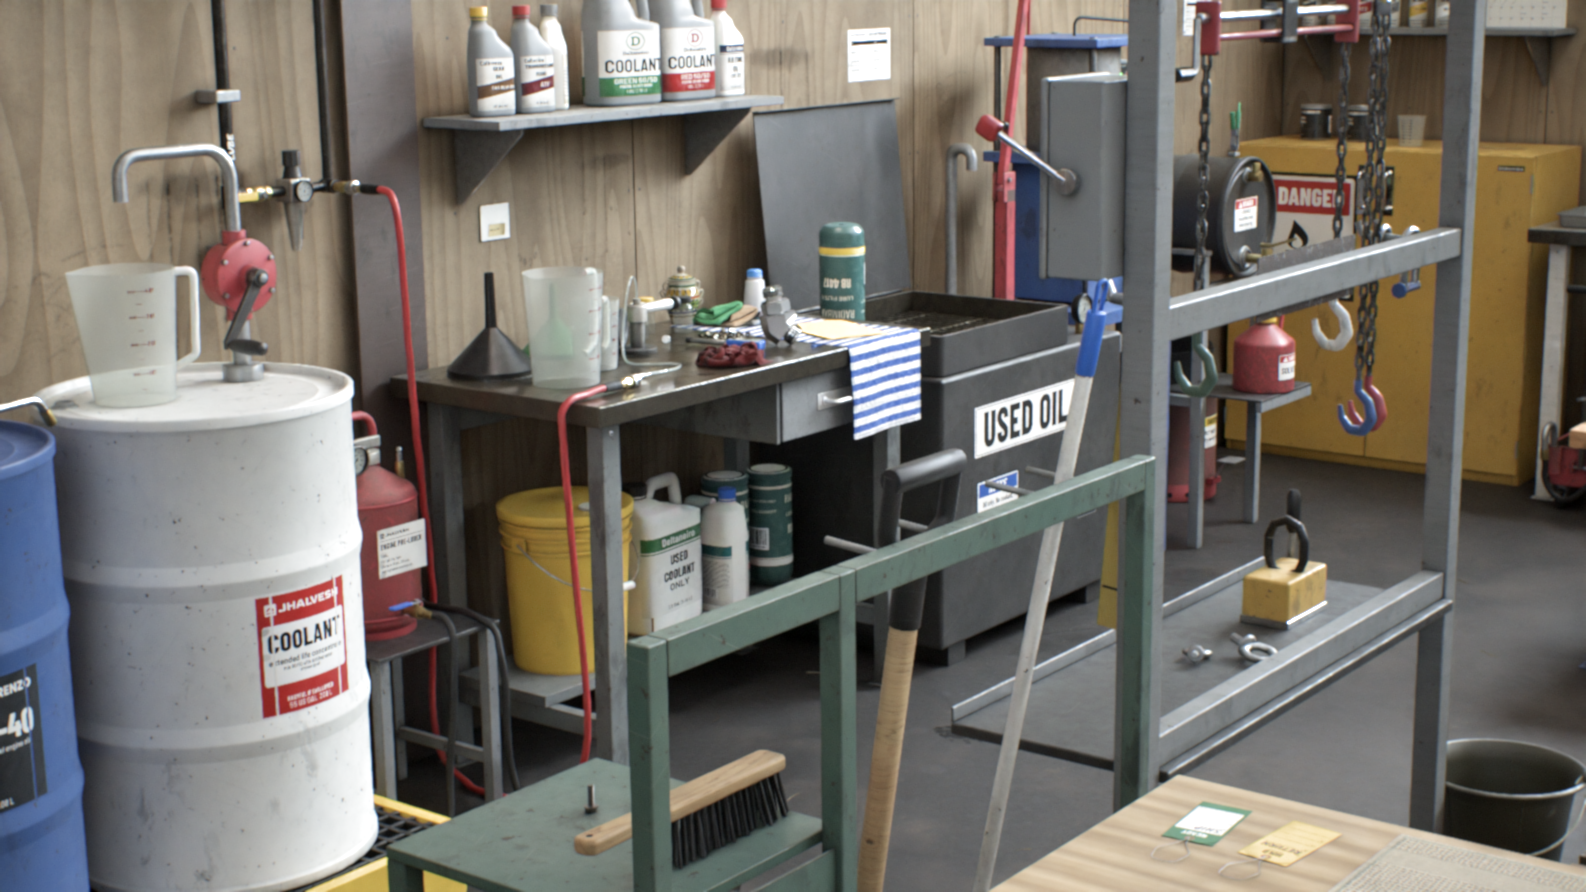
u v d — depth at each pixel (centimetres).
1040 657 579.0
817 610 241.1
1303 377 795.9
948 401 553.5
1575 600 623.3
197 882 396.2
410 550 459.0
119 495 381.8
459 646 501.5
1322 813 251.1
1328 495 748.1
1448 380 400.3
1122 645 318.0
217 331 454.1
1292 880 233.1
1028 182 647.2
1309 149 779.2
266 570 389.1
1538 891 228.9
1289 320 795.3
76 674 395.4
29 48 412.2
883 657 555.8
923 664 574.5
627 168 547.2
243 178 454.7
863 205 611.3
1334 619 396.2
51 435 366.8
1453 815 425.7
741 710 541.1
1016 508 272.2
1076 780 492.1
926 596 564.9
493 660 473.3
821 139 595.9
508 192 515.6
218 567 385.4
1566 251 719.5
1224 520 716.8
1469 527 704.0
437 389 478.8
